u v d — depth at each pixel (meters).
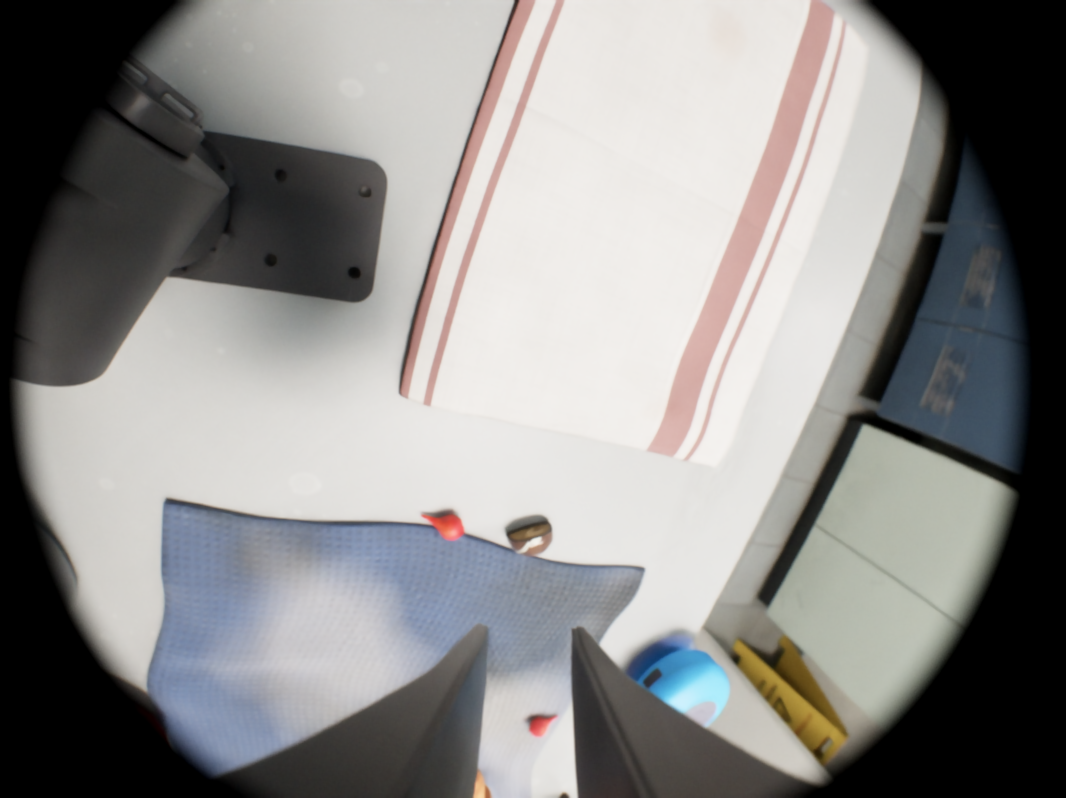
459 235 0.233
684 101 0.244
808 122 0.268
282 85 0.196
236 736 0.283
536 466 0.289
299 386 0.236
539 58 0.218
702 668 0.336
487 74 0.219
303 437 0.244
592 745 0.064
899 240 1.506
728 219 0.272
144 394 0.215
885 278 1.532
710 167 0.260
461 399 0.253
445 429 0.265
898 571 1.289
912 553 1.266
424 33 0.206
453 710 0.061
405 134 0.217
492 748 0.353
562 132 0.232
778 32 0.247
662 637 0.371
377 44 0.202
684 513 0.336
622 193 0.250
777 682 1.676
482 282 0.241
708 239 0.272
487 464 0.279
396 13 0.200
